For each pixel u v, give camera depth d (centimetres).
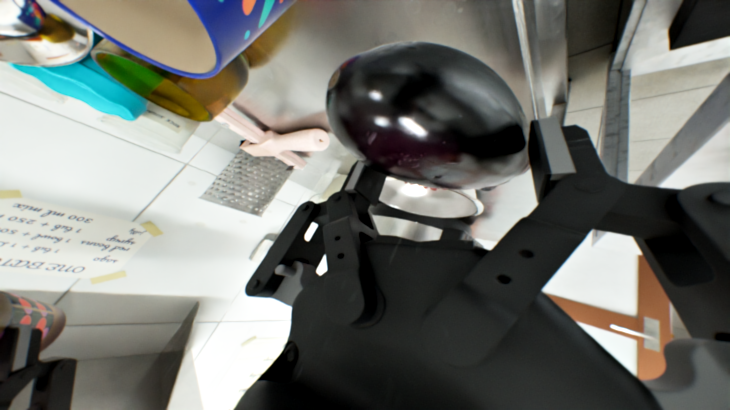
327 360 5.5
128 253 43.1
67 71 20.5
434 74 5.4
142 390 37.4
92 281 40.1
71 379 17.0
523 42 12.3
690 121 17.6
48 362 16.5
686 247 5.1
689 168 17.6
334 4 13.2
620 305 100.5
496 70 14.2
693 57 51.1
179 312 49.6
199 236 51.1
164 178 46.0
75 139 37.6
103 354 42.0
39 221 35.7
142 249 44.5
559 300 112.9
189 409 36.6
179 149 37.2
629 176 114.2
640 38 50.6
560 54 57.1
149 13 10.9
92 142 38.9
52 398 16.1
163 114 33.1
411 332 5.1
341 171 43.1
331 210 9.4
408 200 37.3
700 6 38.1
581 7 57.0
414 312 5.3
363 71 5.5
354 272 6.0
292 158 38.9
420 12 12.3
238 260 57.4
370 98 5.7
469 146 6.9
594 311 103.6
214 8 7.6
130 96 24.4
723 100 14.3
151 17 10.9
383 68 5.4
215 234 53.3
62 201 37.2
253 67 20.9
